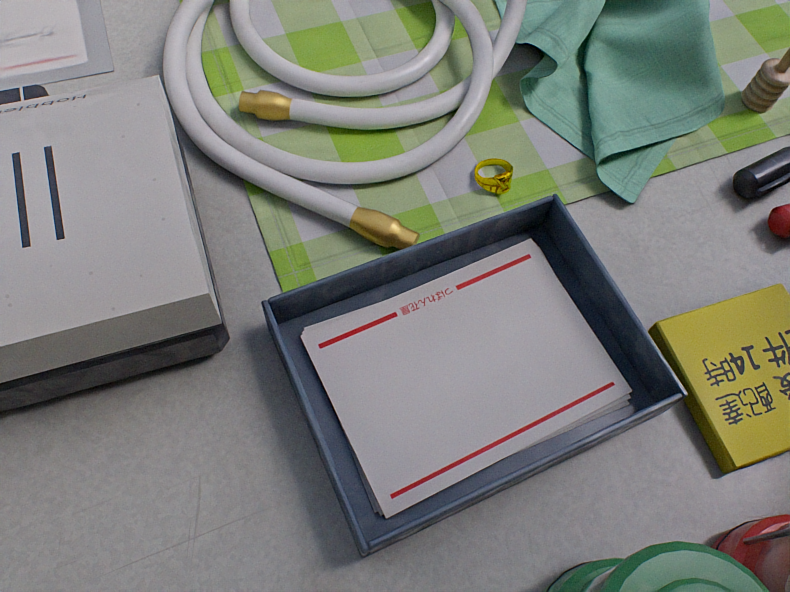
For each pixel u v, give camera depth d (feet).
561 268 1.136
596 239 1.179
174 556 0.902
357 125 1.216
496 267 1.112
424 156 1.177
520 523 0.954
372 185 1.190
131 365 0.947
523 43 1.375
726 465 0.991
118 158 0.882
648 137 1.250
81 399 0.986
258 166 1.143
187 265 0.837
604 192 1.226
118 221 0.840
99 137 0.895
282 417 0.997
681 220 1.211
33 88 1.096
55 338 0.816
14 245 0.815
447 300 1.079
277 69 1.252
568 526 0.957
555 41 1.231
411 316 1.062
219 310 0.962
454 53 1.348
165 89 1.258
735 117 1.327
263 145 1.164
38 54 1.268
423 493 0.940
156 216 0.847
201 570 0.896
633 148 1.223
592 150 1.258
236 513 0.932
